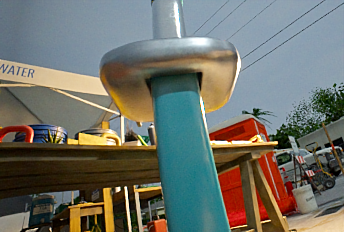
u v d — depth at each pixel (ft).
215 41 2.432
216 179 1.887
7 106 9.434
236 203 14.146
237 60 2.630
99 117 10.718
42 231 14.337
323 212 8.890
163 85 2.184
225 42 2.538
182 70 2.224
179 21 2.767
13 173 2.088
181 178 1.767
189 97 2.192
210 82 2.573
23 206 14.344
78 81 7.480
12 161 1.822
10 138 10.266
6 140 10.192
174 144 1.904
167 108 2.066
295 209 10.770
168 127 1.973
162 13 2.752
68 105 9.806
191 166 1.841
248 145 4.727
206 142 2.025
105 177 3.314
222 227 1.659
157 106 2.073
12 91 9.240
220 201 1.787
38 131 2.996
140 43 2.112
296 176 17.106
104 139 2.933
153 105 2.104
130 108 2.560
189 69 2.249
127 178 3.779
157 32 2.587
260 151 5.060
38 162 2.030
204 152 1.952
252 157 4.717
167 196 1.686
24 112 10.190
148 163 3.233
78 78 7.529
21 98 9.545
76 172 2.800
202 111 2.205
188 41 2.268
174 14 2.796
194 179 1.790
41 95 9.268
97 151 2.546
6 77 5.592
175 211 1.626
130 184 4.359
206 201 1.722
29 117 10.495
